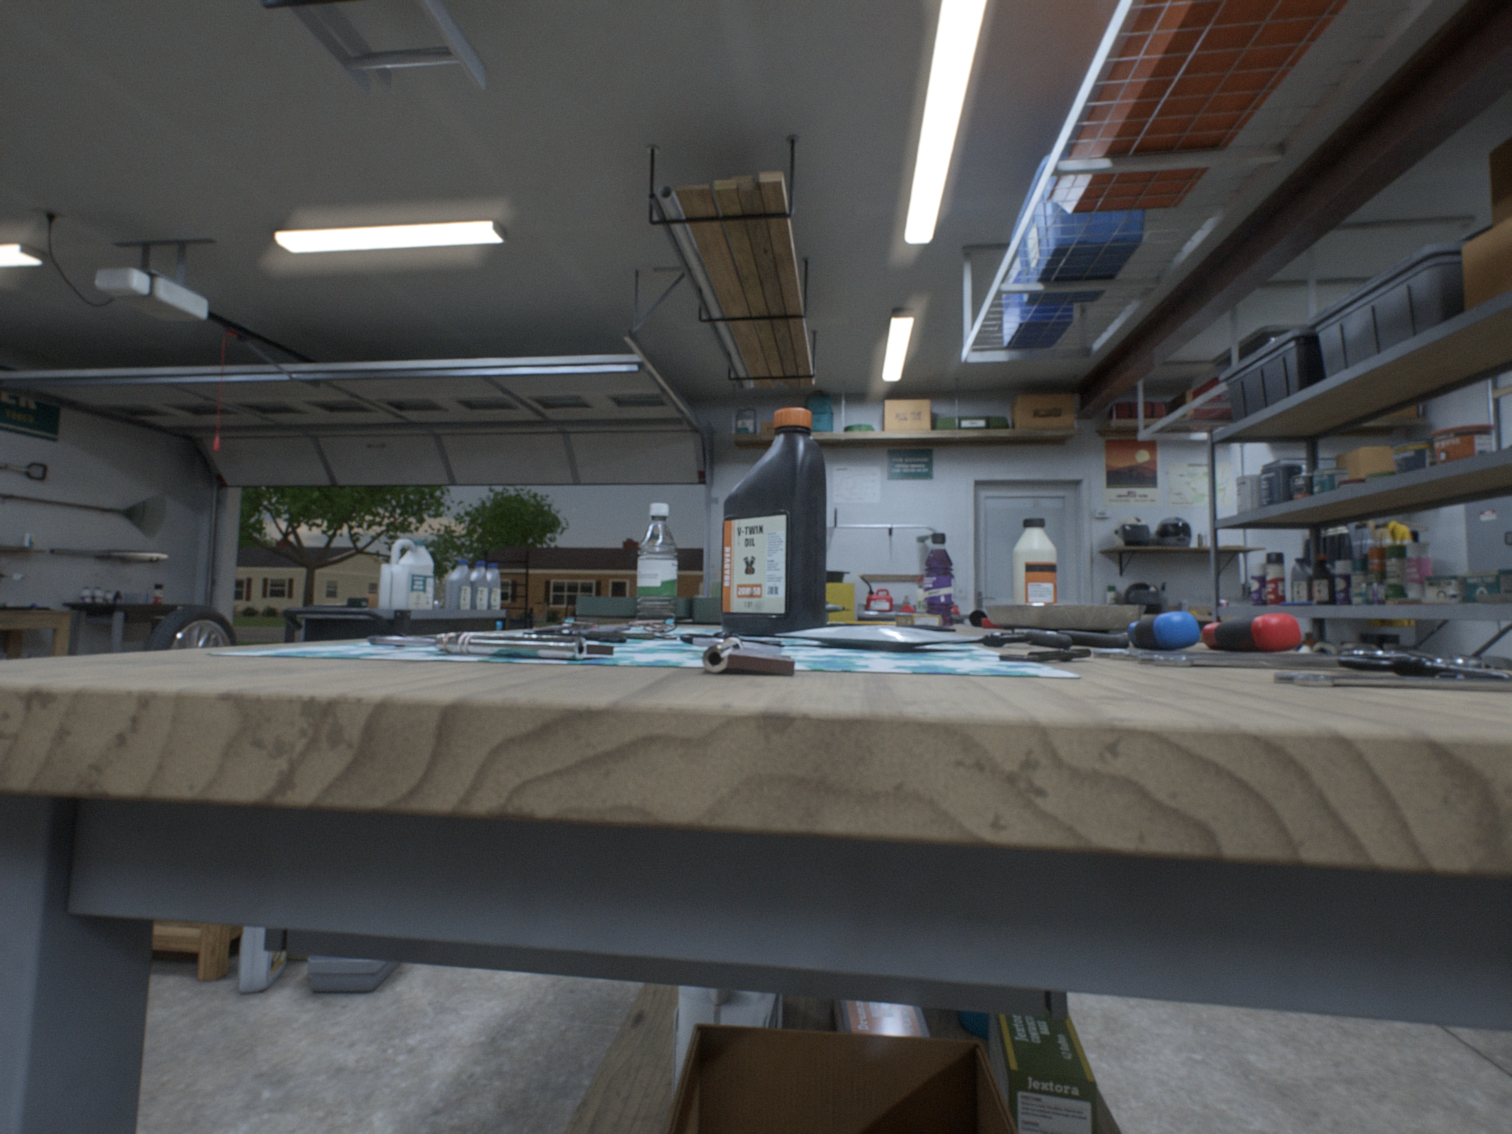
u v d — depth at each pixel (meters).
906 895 0.243
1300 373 2.863
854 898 0.245
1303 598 3.223
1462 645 5.157
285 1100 1.253
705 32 2.375
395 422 6.013
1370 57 1.688
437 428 6.010
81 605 5.623
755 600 0.707
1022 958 0.237
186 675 0.275
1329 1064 1.403
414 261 3.989
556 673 0.305
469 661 0.362
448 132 2.898
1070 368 5.542
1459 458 2.155
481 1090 1.282
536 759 0.217
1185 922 0.231
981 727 0.201
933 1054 0.720
